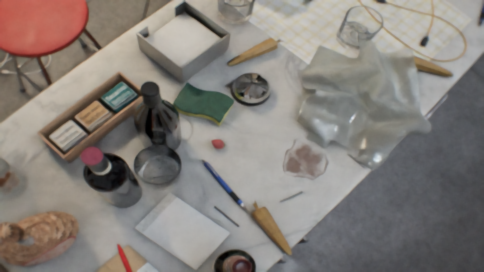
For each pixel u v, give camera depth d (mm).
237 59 1060
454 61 1131
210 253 914
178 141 951
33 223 778
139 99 973
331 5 1157
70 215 852
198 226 931
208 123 1018
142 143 945
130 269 883
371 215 1904
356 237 1866
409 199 1941
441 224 1912
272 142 1015
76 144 958
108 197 798
